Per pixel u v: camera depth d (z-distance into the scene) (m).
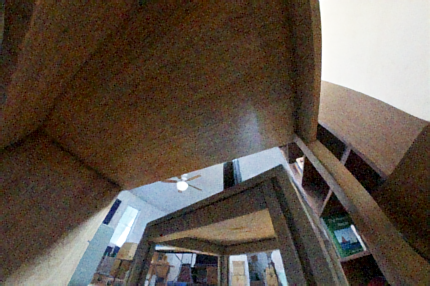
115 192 0.682
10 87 0.162
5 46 0.125
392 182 0.161
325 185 0.947
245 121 0.402
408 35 0.254
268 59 0.283
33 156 0.385
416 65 0.258
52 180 0.432
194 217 0.224
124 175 0.630
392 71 0.325
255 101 0.356
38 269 0.302
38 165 0.396
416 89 0.273
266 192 0.153
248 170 3.161
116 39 0.253
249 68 0.299
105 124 0.416
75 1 0.120
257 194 0.162
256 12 0.224
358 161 0.405
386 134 0.310
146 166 0.572
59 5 0.112
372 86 0.435
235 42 0.263
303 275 0.084
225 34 0.253
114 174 0.627
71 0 0.116
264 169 3.123
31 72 0.168
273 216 0.129
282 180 0.147
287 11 0.217
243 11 0.224
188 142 0.468
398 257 0.122
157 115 0.393
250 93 0.341
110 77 0.312
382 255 0.137
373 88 0.434
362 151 0.318
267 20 0.232
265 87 0.329
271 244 0.394
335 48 0.552
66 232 0.422
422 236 0.128
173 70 0.305
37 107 0.284
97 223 0.547
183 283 1.995
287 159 1.304
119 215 3.596
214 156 0.516
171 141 0.466
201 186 3.729
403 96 0.317
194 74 0.311
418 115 0.286
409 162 0.126
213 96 0.350
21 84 0.173
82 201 0.519
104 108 0.374
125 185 0.700
